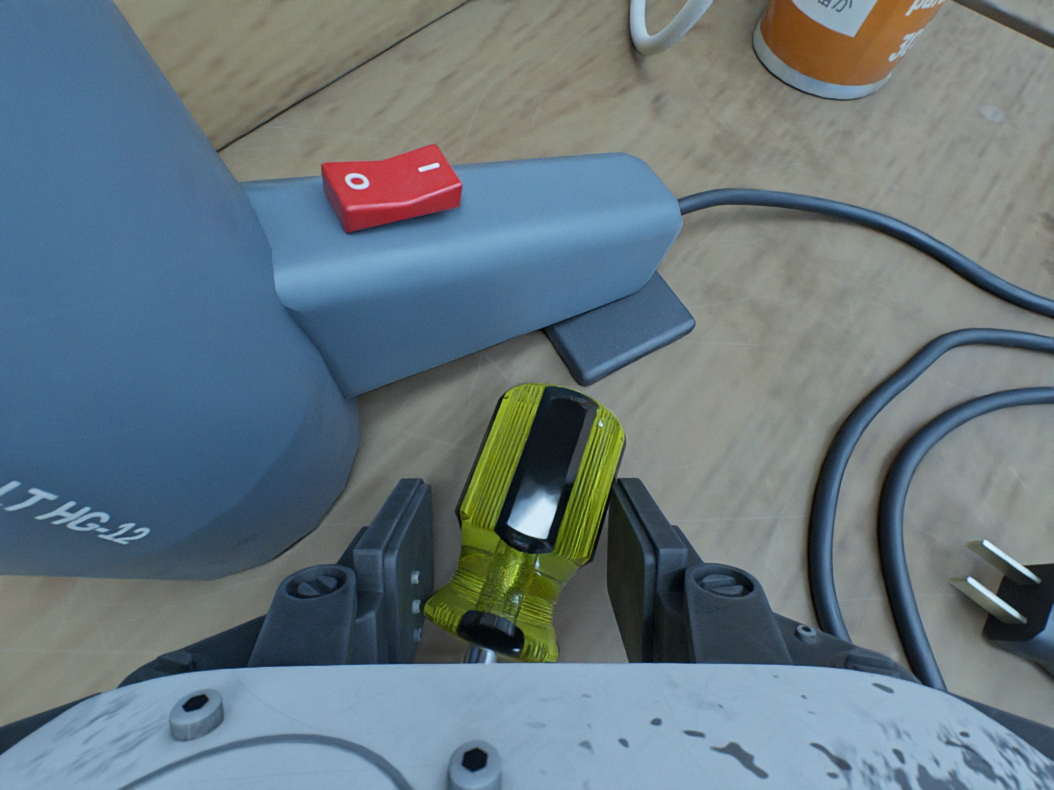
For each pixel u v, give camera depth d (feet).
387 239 0.327
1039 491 0.526
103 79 0.169
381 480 0.481
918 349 0.587
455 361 0.537
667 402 0.536
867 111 0.754
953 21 0.869
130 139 0.178
